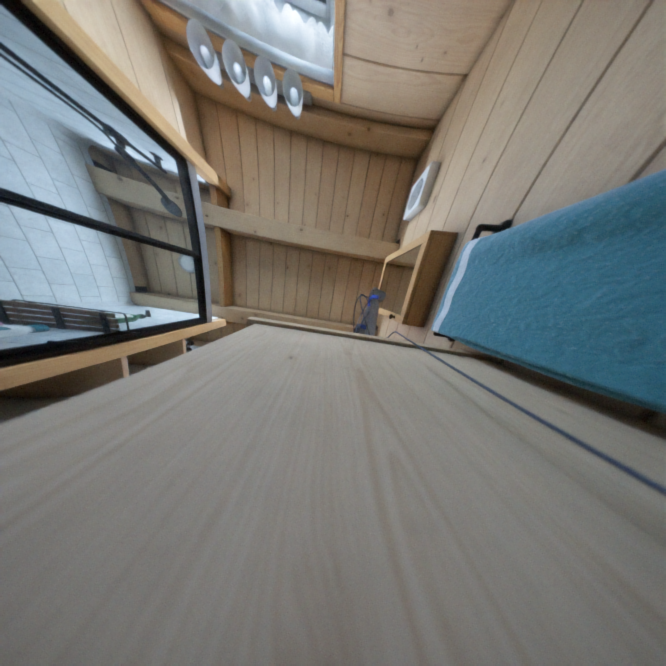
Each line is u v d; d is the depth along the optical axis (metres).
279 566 0.089
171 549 0.091
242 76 1.019
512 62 0.721
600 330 0.296
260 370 0.239
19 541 0.098
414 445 0.160
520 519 0.130
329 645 0.078
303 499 0.109
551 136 0.517
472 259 0.519
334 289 1.570
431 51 0.910
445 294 0.601
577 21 0.568
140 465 0.120
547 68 0.593
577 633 0.100
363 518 0.107
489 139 0.704
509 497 0.141
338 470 0.127
